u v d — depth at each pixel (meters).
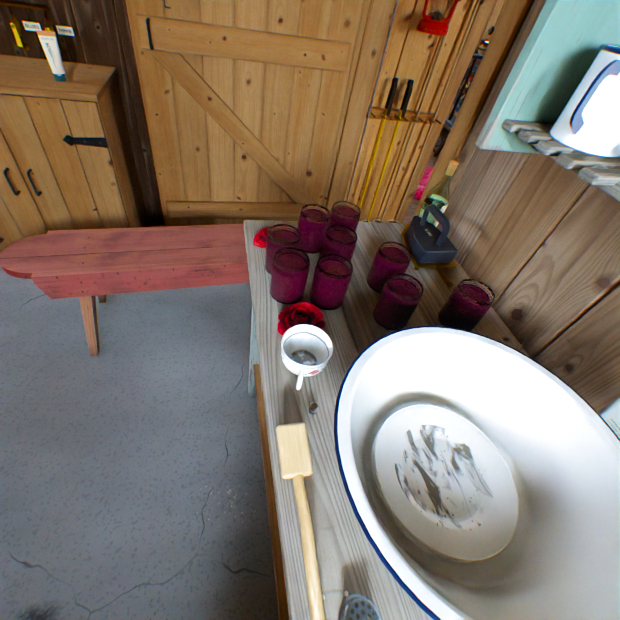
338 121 1.656
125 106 1.615
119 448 1.181
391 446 0.458
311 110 1.592
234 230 1.457
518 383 0.496
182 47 1.304
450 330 0.513
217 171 1.709
